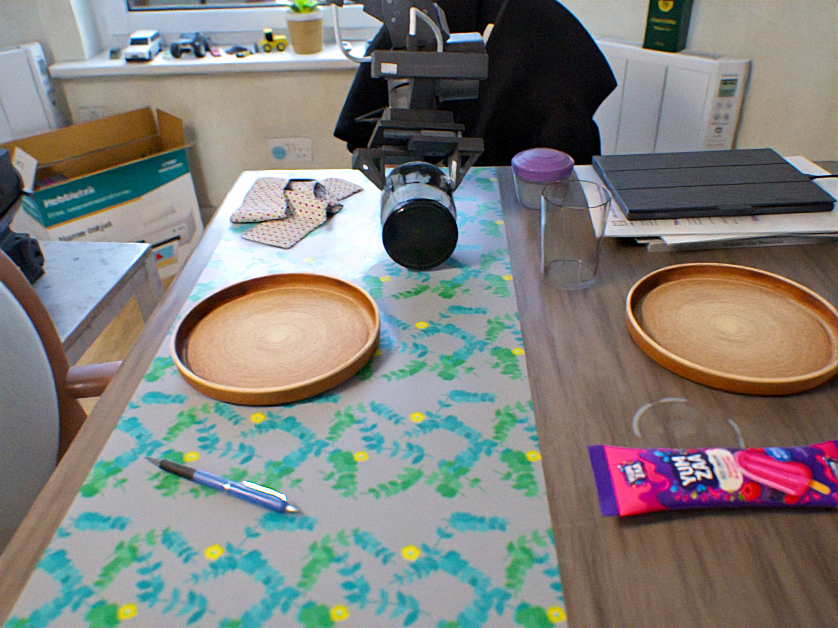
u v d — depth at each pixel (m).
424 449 0.563
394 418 0.594
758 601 0.444
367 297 0.716
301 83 2.220
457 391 0.621
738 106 1.758
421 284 0.774
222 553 0.485
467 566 0.470
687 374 0.618
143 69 2.113
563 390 0.620
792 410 0.590
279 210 0.907
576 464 0.546
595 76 1.297
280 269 0.811
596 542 0.485
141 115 2.224
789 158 0.996
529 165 0.884
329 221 0.911
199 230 2.313
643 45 1.805
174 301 0.762
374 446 0.567
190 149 2.337
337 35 0.828
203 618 0.444
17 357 0.730
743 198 0.847
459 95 0.869
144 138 2.314
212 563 0.478
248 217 0.903
